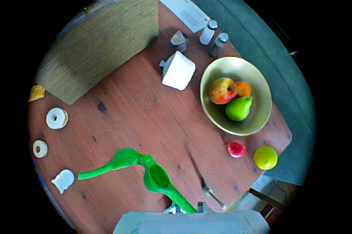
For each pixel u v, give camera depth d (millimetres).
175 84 343
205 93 385
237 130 358
